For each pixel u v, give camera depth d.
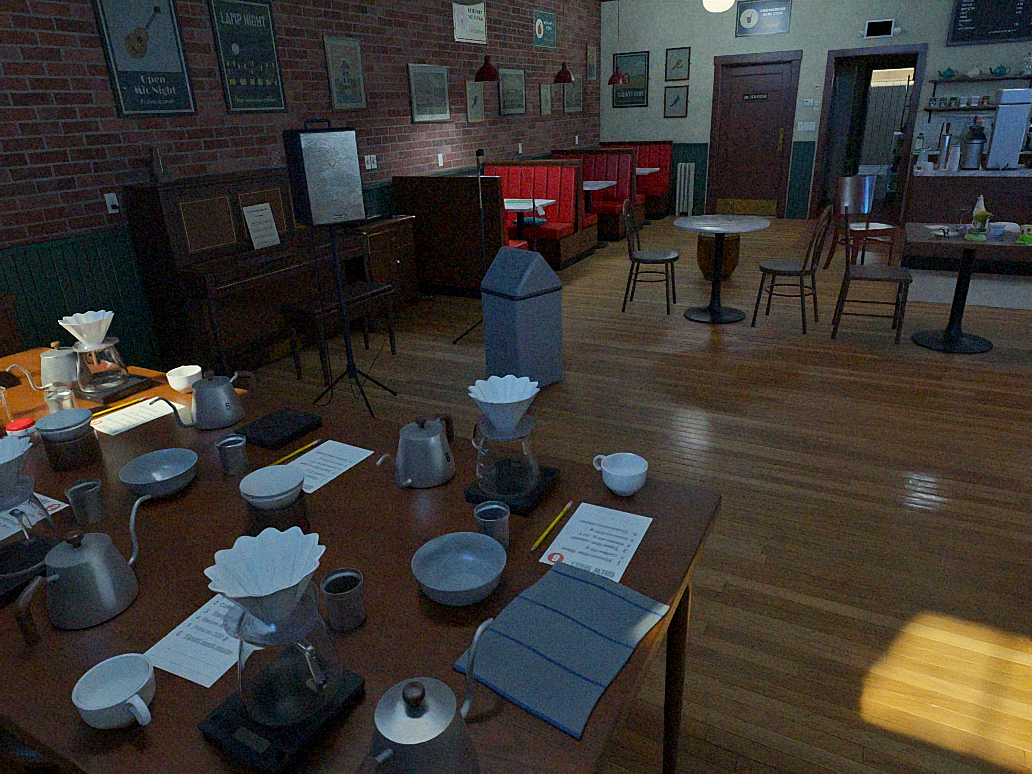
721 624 2.258
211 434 1.677
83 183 3.950
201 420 1.692
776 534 2.710
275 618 0.802
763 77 9.346
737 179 9.958
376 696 0.900
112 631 1.037
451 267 6.319
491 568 1.104
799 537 2.685
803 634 2.201
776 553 2.597
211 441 1.641
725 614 2.302
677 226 5.160
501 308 4.018
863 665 2.071
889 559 2.535
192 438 1.661
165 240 4.065
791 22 8.869
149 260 4.207
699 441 3.477
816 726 1.878
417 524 1.272
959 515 2.778
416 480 1.385
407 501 1.349
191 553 1.217
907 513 2.806
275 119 5.091
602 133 10.557
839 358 4.484
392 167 6.348
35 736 0.865
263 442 1.584
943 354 4.470
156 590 1.124
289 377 4.591
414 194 6.237
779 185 9.675
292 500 1.225
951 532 2.674
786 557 2.572
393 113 6.249
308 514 1.274
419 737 0.714
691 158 10.039
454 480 1.418
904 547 2.599
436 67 6.689
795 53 8.943
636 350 4.799
